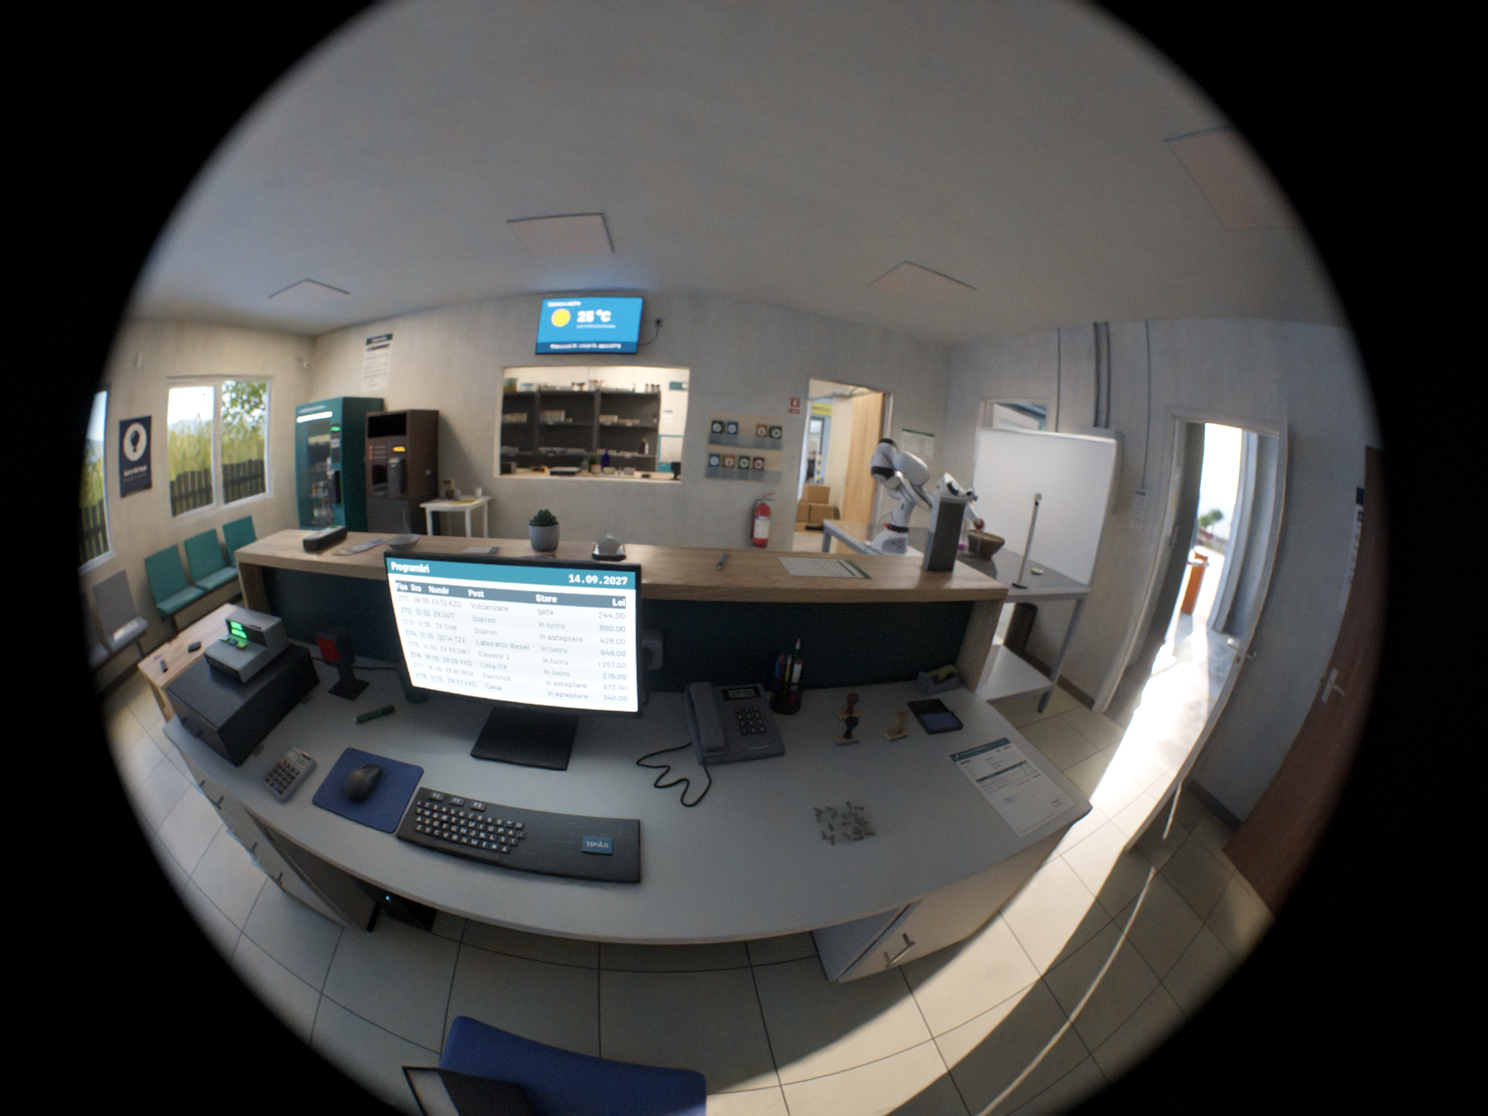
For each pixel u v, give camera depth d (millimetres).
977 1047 338
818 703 1033
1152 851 780
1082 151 539
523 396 5608
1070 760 1578
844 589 918
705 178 1412
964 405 3637
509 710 832
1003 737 856
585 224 1817
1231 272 475
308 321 2040
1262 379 647
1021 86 402
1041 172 780
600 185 1422
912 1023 505
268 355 1842
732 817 651
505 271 2389
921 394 3853
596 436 5595
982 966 644
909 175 1149
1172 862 650
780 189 1474
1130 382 1696
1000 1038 337
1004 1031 357
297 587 774
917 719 959
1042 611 2636
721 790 718
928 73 518
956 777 738
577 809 616
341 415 2331
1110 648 1926
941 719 935
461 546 948
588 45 477
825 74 644
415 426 2751
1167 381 1384
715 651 1022
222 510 1607
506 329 3091
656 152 1180
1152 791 1130
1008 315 2390
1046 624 2577
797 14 381
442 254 1831
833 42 483
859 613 1057
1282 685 541
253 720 396
